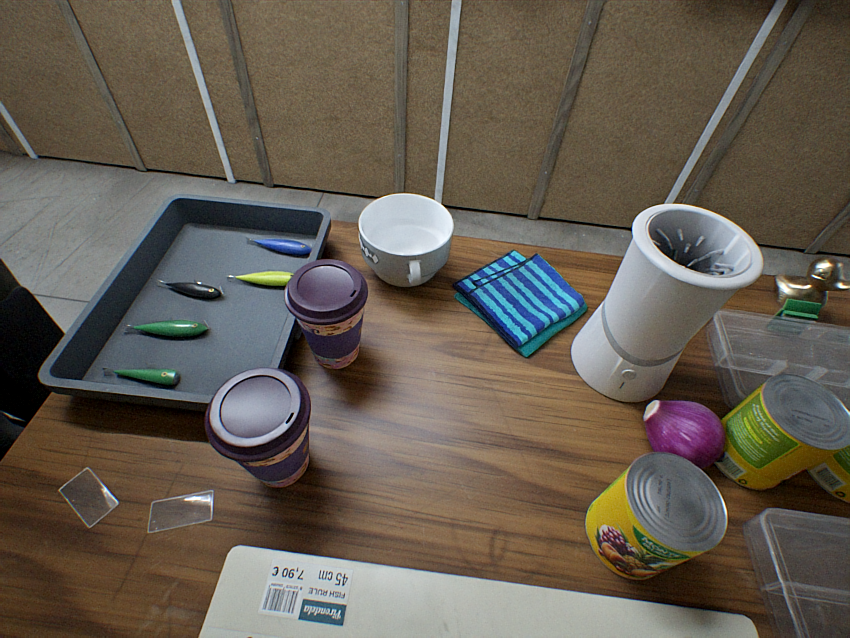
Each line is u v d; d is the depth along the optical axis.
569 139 1.781
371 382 0.531
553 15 1.477
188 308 0.581
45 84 1.893
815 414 0.418
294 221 0.659
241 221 0.667
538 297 0.606
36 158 2.182
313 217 0.651
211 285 0.608
